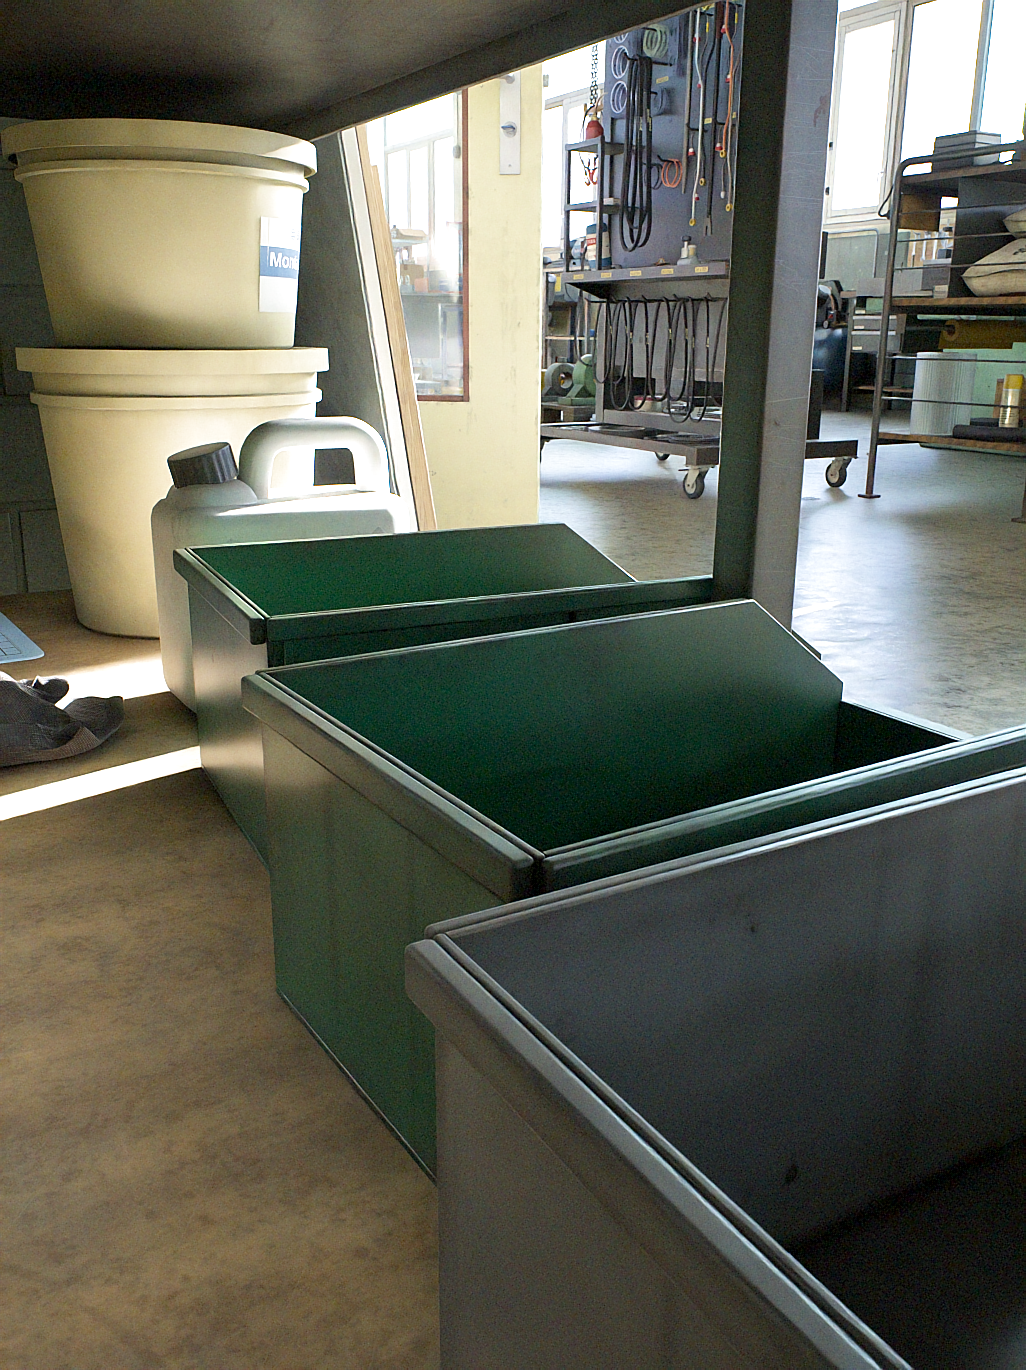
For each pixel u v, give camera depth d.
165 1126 0.443
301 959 0.496
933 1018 0.387
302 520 0.890
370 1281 0.372
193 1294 0.366
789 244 0.613
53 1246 0.385
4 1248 0.384
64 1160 0.425
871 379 9.603
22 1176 0.417
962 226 3.954
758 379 0.630
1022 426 4.401
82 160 0.998
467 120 2.327
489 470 2.513
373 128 16.926
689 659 0.615
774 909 0.334
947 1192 0.407
